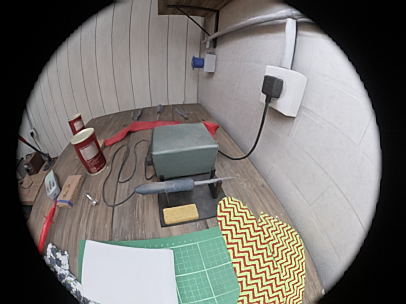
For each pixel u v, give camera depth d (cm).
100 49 39.2
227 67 37.6
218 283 13.5
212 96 56.2
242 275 14.2
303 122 17.5
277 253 16.3
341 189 11.1
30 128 39.0
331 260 9.6
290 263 14.5
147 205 23.8
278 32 13.5
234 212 22.9
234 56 31.6
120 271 11.4
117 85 60.0
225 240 19.1
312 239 15.6
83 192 23.4
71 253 12.0
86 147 23.0
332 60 7.1
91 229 17.4
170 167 26.3
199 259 16.6
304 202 18.9
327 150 13.6
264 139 29.4
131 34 40.5
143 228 20.0
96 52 39.3
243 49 26.4
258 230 19.8
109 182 26.9
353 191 8.8
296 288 10.1
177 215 20.8
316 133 15.2
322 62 9.1
